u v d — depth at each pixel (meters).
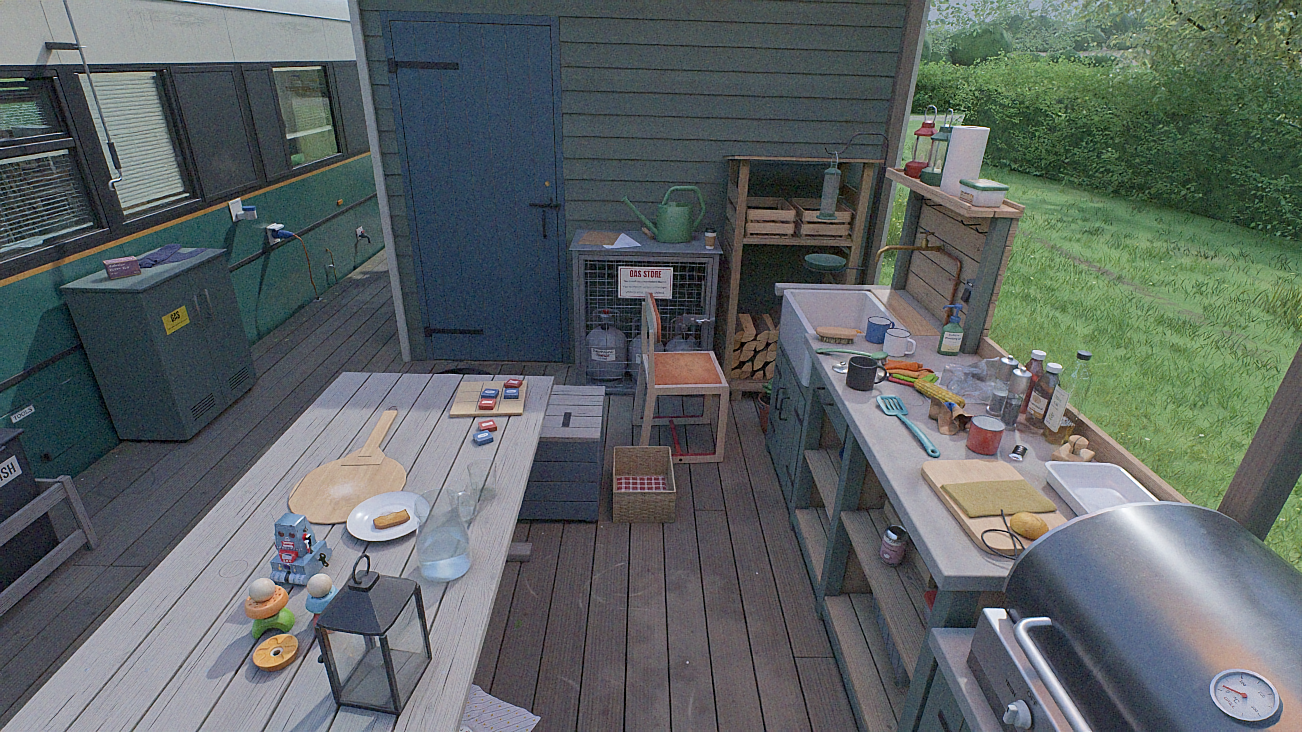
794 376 2.849
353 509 1.698
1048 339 5.739
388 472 1.874
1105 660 0.989
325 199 5.466
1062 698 0.973
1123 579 1.042
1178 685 0.895
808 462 2.594
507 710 2.026
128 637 1.341
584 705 2.052
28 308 2.827
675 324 4.011
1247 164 9.739
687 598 2.470
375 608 1.129
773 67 3.552
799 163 3.774
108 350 3.079
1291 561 3.219
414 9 3.408
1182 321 6.249
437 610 1.440
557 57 3.515
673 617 2.384
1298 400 1.286
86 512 2.822
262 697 1.226
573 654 2.225
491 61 3.520
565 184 3.814
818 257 3.287
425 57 3.507
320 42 5.330
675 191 3.838
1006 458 1.752
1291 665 0.855
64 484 2.471
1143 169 11.707
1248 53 10.879
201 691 1.234
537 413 2.221
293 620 1.381
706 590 2.510
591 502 2.783
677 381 3.118
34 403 2.861
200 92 3.896
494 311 4.148
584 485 2.744
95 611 2.335
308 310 5.048
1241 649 0.889
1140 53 14.293
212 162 4.018
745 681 2.148
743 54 3.526
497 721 1.991
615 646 2.260
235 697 1.224
